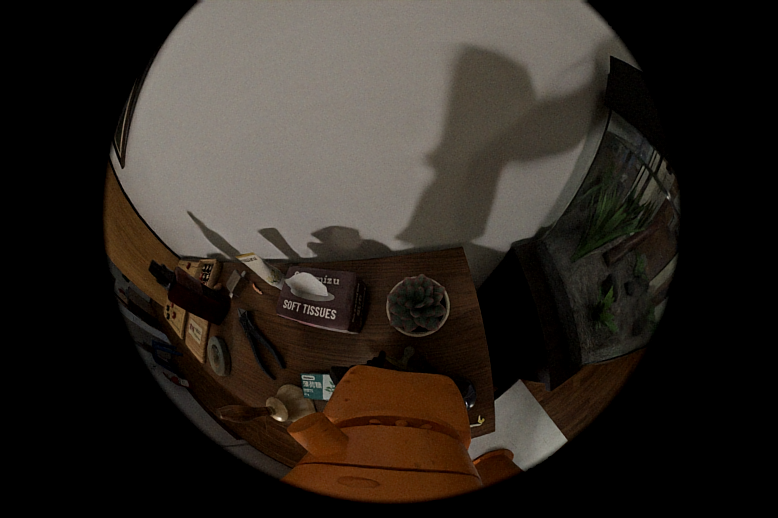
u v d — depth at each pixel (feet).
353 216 0.826
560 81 0.303
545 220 0.962
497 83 0.382
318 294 0.691
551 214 0.913
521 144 0.546
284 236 0.931
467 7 0.201
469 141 0.554
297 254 1.097
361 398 0.215
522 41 0.243
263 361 0.602
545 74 0.307
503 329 1.192
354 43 0.306
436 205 0.797
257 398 0.401
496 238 1.070
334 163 0.602
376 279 0.945
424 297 0.582
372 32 0.285
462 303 0.776
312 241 0.976
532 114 0.442
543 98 0.382
